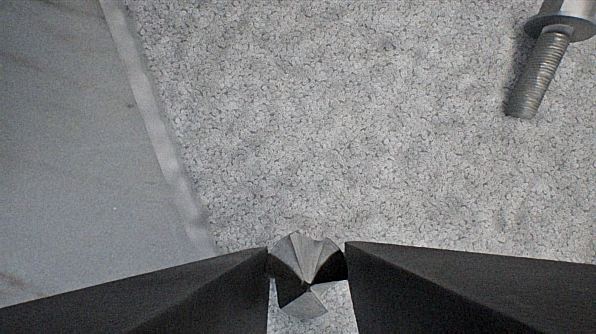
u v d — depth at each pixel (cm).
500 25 15.8
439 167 15.3
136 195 15.2
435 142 15.4
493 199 15.3
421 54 15.6
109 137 15.3
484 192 15.3
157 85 15.1
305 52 15.4
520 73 15.7
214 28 15.4
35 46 15.5
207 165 15.0
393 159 15.3
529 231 15.3
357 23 15.6
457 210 15.2
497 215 15.3
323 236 15.0
